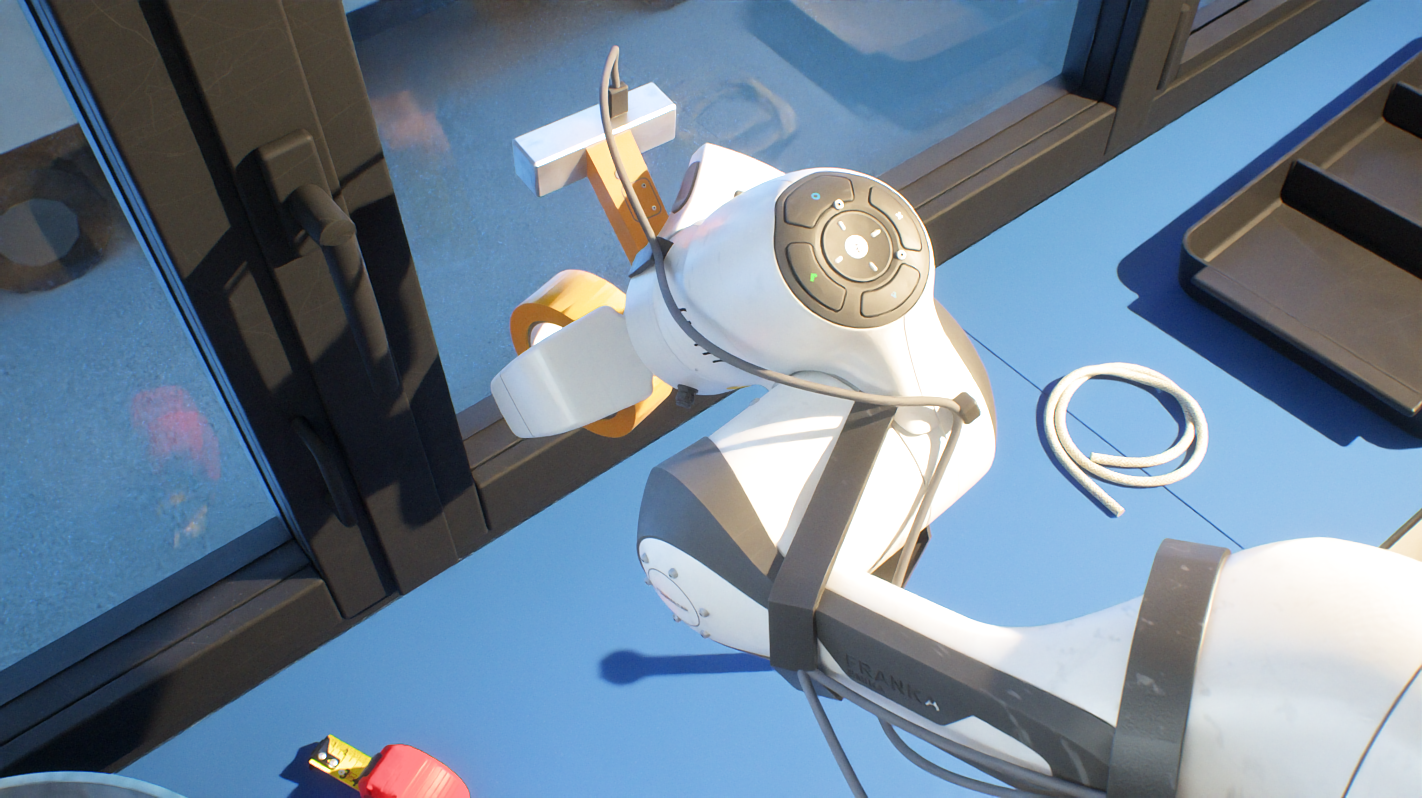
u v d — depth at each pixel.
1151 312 1.197
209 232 0.657
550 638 0.985
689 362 0.617
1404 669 0.388
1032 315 1.197
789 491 0.531
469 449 0.971
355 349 0.765
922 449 0.555
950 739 0.479
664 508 0.540
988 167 1.174
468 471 0.927
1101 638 0.440
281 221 0.663
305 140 0.637
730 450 0.547
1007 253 1.251
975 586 1.010
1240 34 1.364
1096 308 1.202
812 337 0.522
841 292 0.509
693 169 0.664
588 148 0.671
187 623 0.878
